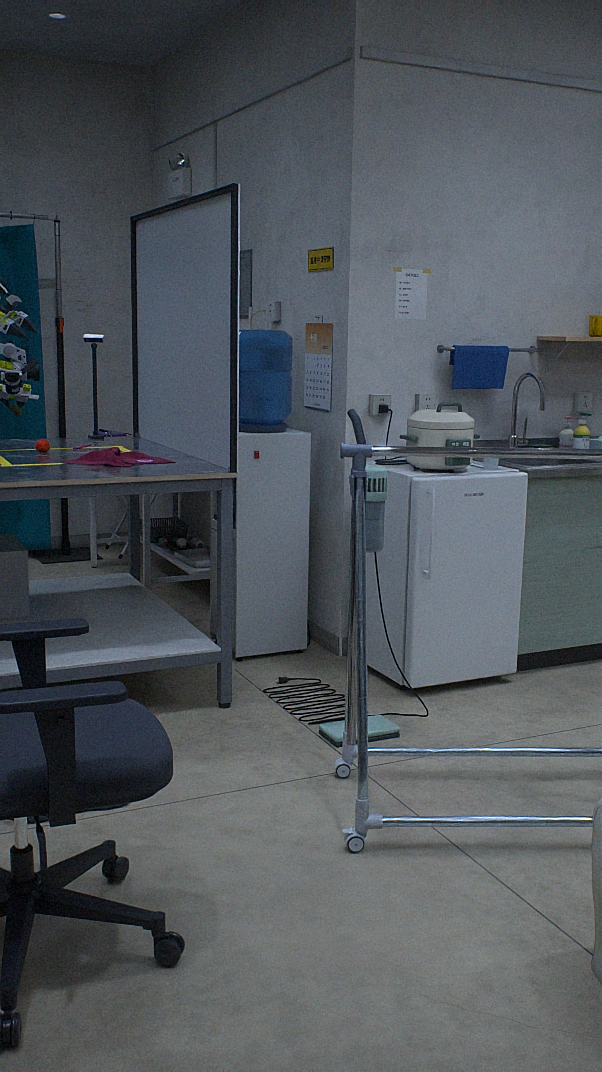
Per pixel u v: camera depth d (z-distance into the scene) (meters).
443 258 4.372
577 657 4.474
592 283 4.723
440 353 4.450
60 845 2.829
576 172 4.577
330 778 3.281
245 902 2.565
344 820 3.002
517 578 4.108
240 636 4.385
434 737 3.627
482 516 3.982
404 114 4.177
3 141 5.984
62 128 6.107
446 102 4.246
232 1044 2.057
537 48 4.381
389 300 4.300
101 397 6.494
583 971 2.313
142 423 4.762
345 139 4.155
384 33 4.077
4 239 5.952
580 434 4.597
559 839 2.913
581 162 4.579
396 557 4.006
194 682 4.142
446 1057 2.031
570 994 2.232
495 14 4.268
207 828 2.940
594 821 2.309
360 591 2.813
